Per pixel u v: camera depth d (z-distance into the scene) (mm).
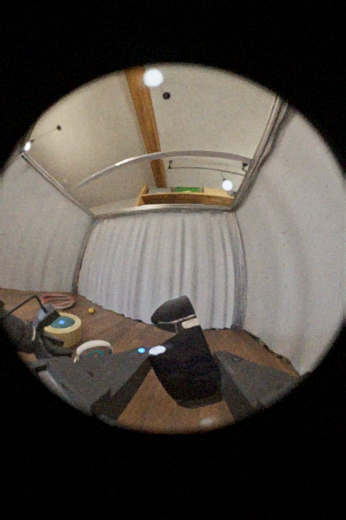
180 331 65
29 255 227
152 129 522
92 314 398
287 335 108
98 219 914
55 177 806
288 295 172
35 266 275
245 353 176
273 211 271
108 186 1459
